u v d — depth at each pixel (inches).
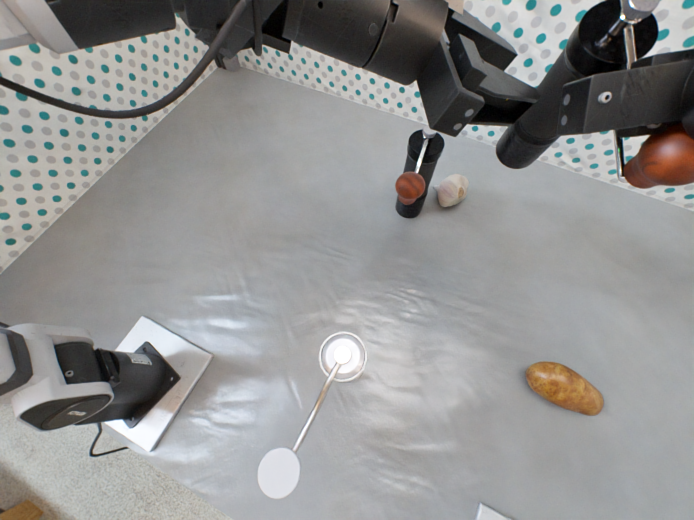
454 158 23.37
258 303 18.50
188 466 14.89
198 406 16.06
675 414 15.61
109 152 22.84
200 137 24.67
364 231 20.62
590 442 15.13
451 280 19.01
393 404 16.01
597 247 19.90
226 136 24.68
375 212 21.28
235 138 24.57
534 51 17.24
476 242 20.16
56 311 18.41
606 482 14.40
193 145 24.29
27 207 19.50
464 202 21.57
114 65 20.81
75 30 4.52
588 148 20.65
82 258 19.98
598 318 17.85
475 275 19.13
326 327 17.82
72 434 41.67
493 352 17.09
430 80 6.82
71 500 38.42
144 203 21.86
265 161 23.45
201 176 22.88
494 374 16.59
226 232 20.72
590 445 15.08
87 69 19.49
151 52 22.69
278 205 21.64
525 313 18.04
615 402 15.90
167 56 23.92
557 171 22.71
